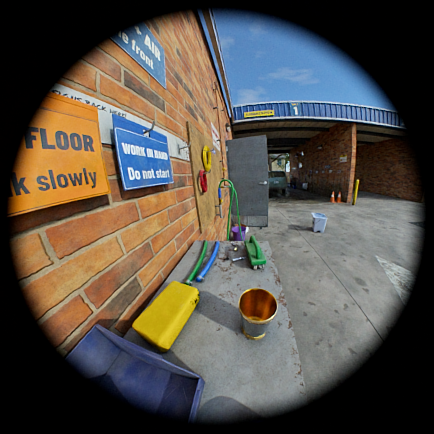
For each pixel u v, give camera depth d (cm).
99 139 19.7
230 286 41.1
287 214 343.0
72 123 13.9
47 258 13.3
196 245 72.1
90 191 19.1
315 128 454.7
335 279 108.1
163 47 37.2
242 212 282.9
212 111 138.5
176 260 58.8
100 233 24.5
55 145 12.2
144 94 34.0
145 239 39.8
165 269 49.5
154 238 44.4
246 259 55.0
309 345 59.8
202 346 22.8
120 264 29.2
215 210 134.7
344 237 181.7
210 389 14.4
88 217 21.7
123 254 30.6
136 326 22.7
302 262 147.7
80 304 17.3
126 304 28.8
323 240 187.1
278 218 319.6
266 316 25.8
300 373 14.4
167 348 21.0
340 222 242.9
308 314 82.4
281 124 457.9
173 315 26.1
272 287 37.9
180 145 62.9
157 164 40.0
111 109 23.6
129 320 28.4
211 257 56.0
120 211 30.4
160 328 22.7
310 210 356.3
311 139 606.0
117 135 23.9
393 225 177.2
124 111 27.6
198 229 89.5
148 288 38.5
